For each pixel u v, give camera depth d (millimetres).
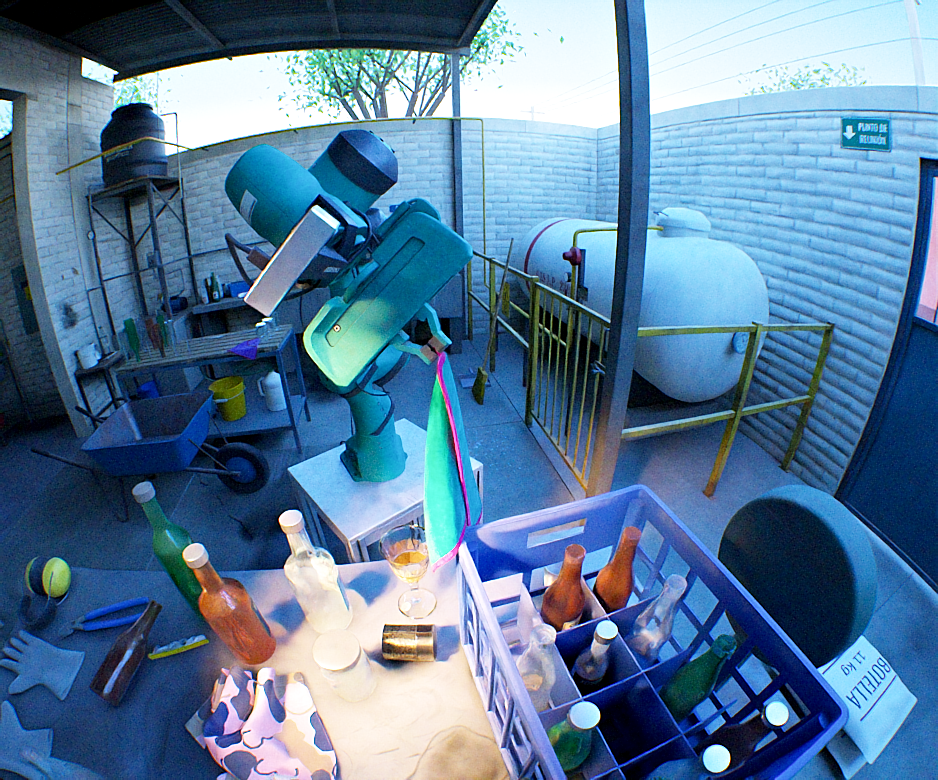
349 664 454
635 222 1195
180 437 1722
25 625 434
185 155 3138
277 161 350
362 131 415
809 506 418
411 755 426
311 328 398
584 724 279
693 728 329
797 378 2102
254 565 1718
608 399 1510
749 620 345
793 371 2129
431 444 440
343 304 396
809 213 1754
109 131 2261
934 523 1119
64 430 2839
